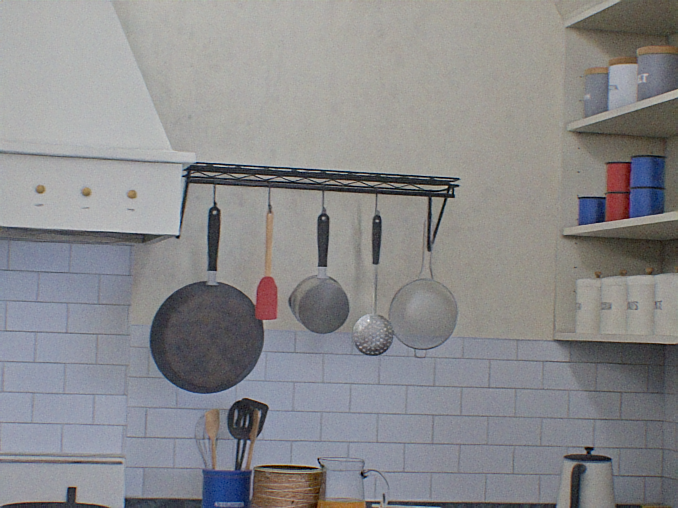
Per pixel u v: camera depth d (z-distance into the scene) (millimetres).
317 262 4231
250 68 4209
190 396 4133
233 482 3931
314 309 3964
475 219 4335
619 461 4395
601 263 4391
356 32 4278
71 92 3674
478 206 4338
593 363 4388
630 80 4110
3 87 3640
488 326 4333
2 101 3625
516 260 4357
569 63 4391
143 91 3718
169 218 3642
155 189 3637
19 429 4032
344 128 4261
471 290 4325
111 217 3612
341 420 4221
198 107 4174
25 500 3967
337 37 4266
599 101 4273
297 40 4240
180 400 4127
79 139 3629
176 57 4165
